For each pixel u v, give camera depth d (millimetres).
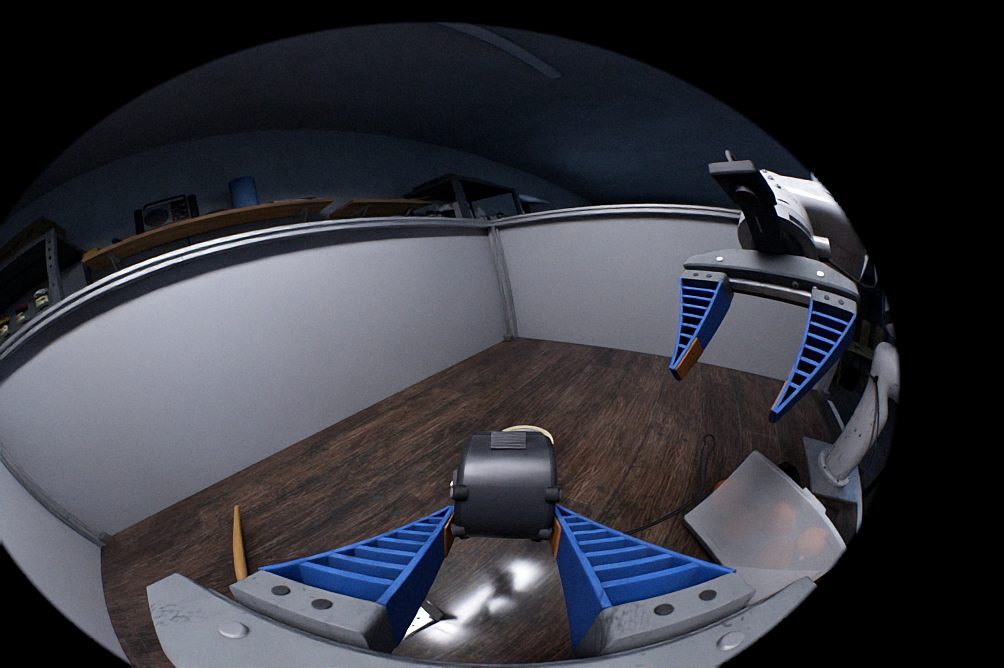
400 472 452
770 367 388
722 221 294
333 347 592
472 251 781
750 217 55
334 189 1068
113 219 438
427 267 690
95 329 249
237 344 452
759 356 409
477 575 241
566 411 527
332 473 473
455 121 880
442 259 714
